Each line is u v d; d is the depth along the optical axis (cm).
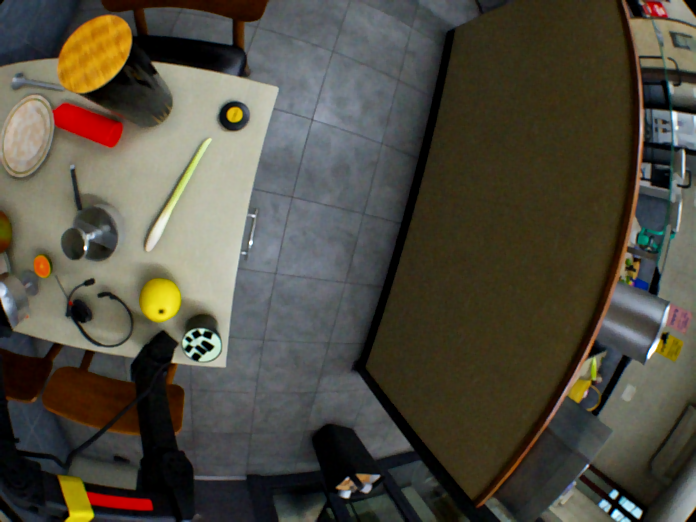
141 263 52.4
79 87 18.6
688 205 158.4
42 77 29.1
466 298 109.6
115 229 44.6
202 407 147.1
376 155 143.2
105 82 20.0
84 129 35.7
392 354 148.8
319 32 111.8
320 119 127.0
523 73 87.3
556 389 67.0
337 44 117.0
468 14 134.6
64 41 62.1
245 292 138.5
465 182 117.7
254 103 52.0
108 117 40.7
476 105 113.0
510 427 77.8
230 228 58.2
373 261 161.3
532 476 68.4
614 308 65.2
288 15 103.5
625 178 54.0
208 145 51.3
